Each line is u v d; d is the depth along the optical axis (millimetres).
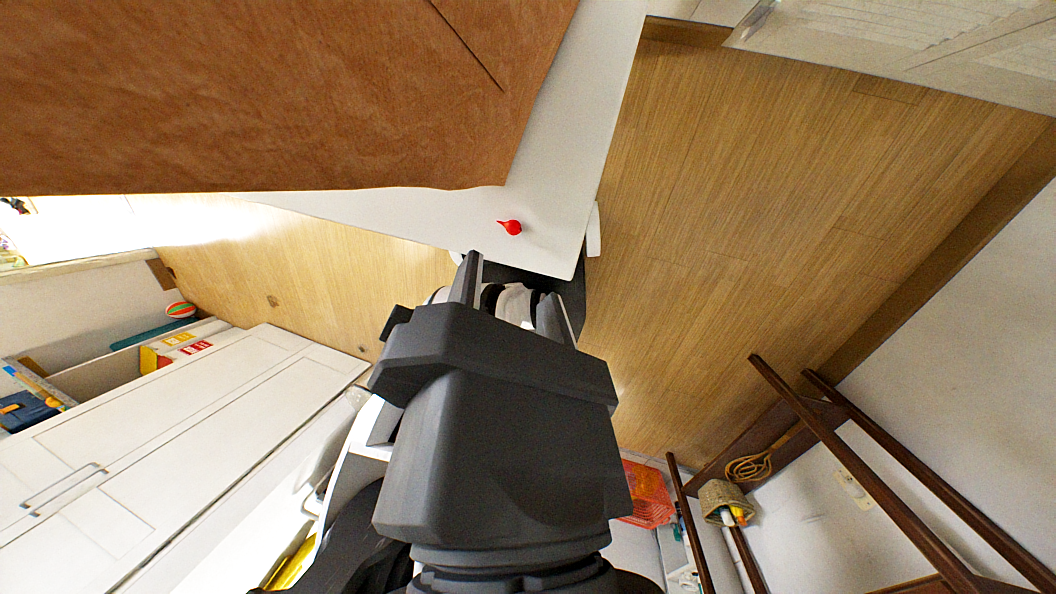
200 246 1574
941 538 522
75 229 2005
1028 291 497
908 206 647
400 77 64
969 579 355
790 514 880
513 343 87
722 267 855
